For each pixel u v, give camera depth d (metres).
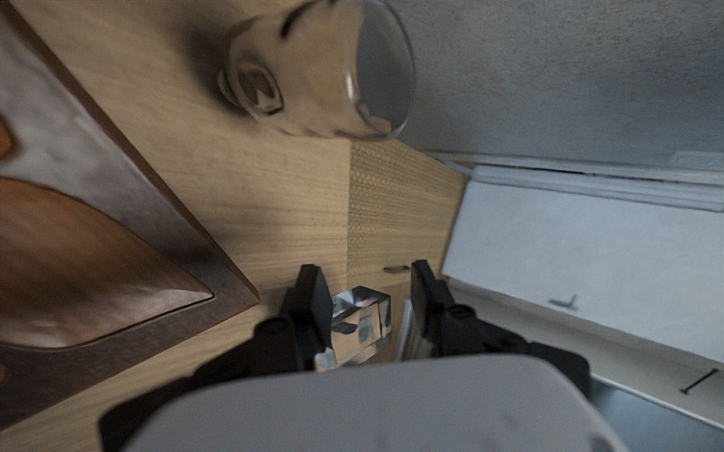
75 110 0.083
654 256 1.347
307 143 0.160
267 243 0.173
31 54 0.073
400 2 0.253
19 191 0.084
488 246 1.819
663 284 1.376
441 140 0.773
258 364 0.068
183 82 0.109
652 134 0.457
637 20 0.224
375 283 0.597
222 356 0.076
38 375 0.108
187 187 0.128
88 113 0.085
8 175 0.080
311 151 0.164
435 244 0.716
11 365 0.101
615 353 1.633
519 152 0.749
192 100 0.114
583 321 1.876
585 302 1.628
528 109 0.445
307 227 0.190
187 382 0.070
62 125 0.082
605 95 0.356
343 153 0.181
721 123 0.375
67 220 0.095
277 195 0.162
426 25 0.279
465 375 0.059
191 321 0.143
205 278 0.137
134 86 0.101
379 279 0.600
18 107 0.075
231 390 0.054
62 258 0.099
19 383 0.105
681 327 1.414
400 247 0.597
